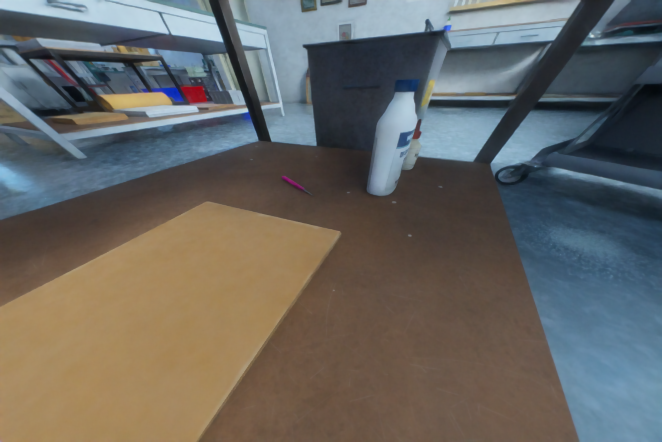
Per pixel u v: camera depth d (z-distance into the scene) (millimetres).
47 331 187
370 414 142
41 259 280
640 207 560
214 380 153
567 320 307
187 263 255
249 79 659
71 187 768
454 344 178
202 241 290
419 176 488
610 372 253
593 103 2310
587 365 259
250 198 415
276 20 2891
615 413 222
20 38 2969
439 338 183
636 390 238
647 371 252
